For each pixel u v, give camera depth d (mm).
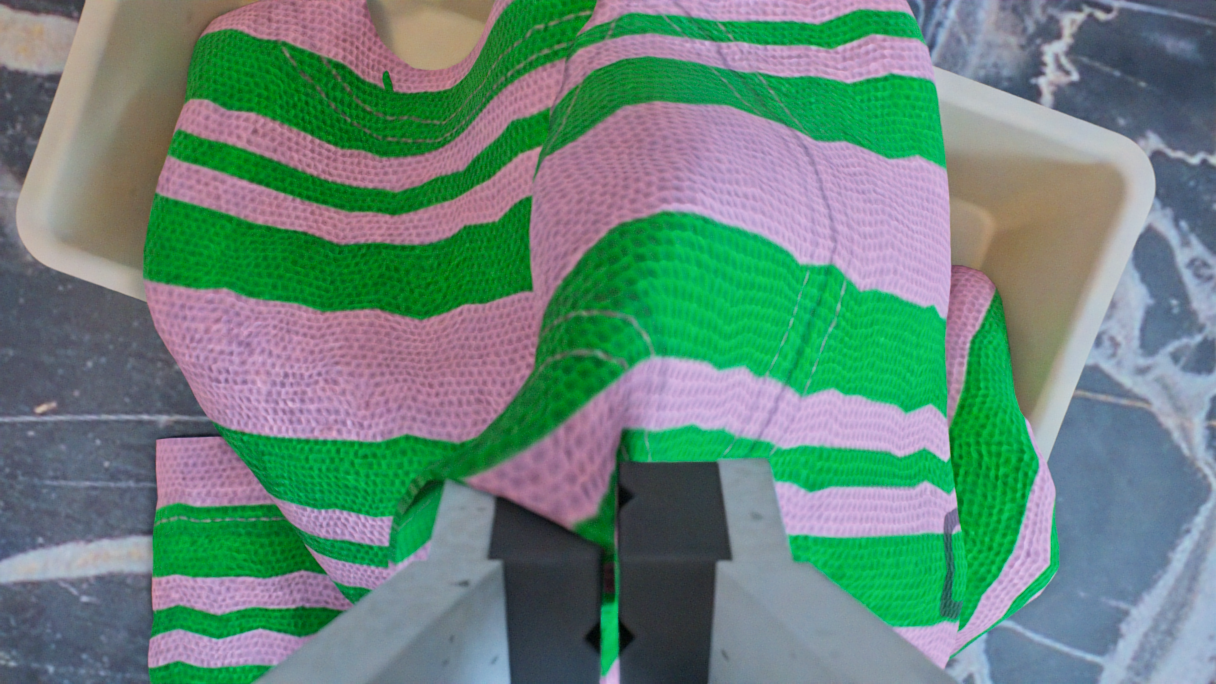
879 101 191
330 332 209
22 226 212
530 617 89
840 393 161
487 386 197
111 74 216
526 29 202
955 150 227
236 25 226
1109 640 256
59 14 248
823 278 150
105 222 227
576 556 86
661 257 112
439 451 199
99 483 256
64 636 259
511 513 91
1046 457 215
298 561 254
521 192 203
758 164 144
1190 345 251
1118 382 252
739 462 99
